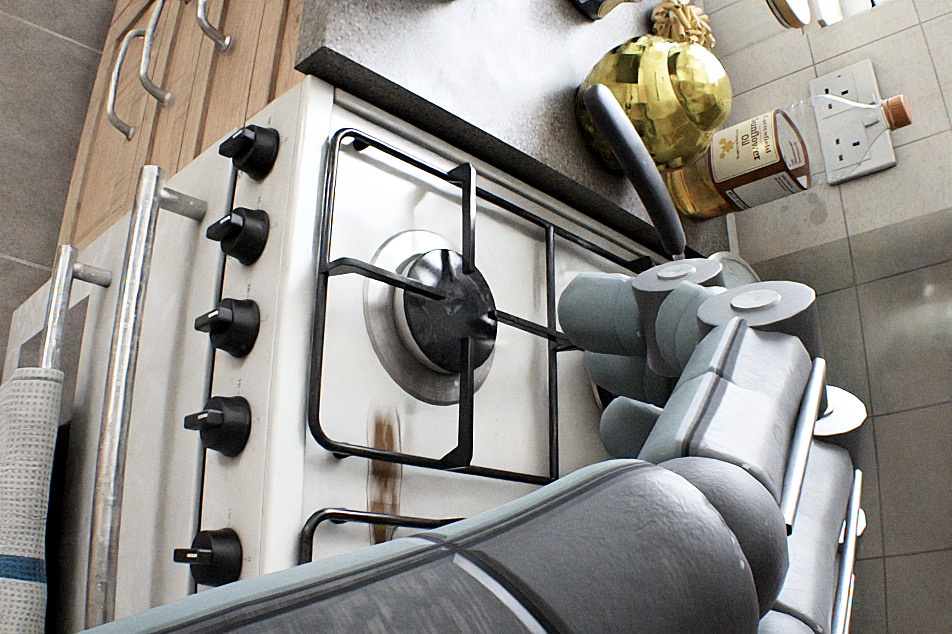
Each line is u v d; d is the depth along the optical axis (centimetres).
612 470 6.9
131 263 60.5
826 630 8.6
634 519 6.3
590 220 83.1
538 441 70.7
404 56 64.1
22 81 129.1
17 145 126.6
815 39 97.8
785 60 100.5
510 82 73.8
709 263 13.1
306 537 50.3
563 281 78.5
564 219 81.0
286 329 53.9
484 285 66.5
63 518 76.4
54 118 132.6
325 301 55.7
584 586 5.9
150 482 62.4
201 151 82.3
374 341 59.8
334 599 5.8
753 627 6.4
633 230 87.6
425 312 61.0
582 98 78.9
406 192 65.9
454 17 70.1
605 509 6.4
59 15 136.4
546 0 82.0
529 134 73.9
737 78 105.4
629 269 85.3
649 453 8.0
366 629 5.6
